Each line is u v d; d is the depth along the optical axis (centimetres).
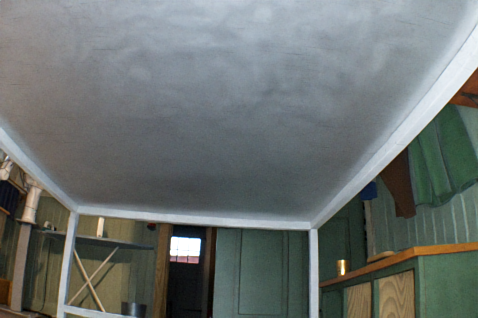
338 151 102.5
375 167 102.7
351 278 142.0
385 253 122.5
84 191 148.5
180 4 56.0
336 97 78.2
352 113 83.7
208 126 92.9
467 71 59.2
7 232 343.1
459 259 91.9
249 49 65.8
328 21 57.7
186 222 170.6
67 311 145.8
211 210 161.9
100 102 84.0
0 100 82.9
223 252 208.7
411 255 93.3
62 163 120.9
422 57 63.0
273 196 140.6
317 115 85.5
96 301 321.7
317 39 62.1
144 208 165.4
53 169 126.9
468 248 92.6
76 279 329.6
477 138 115.9
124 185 137.7
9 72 71.9
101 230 320.1
